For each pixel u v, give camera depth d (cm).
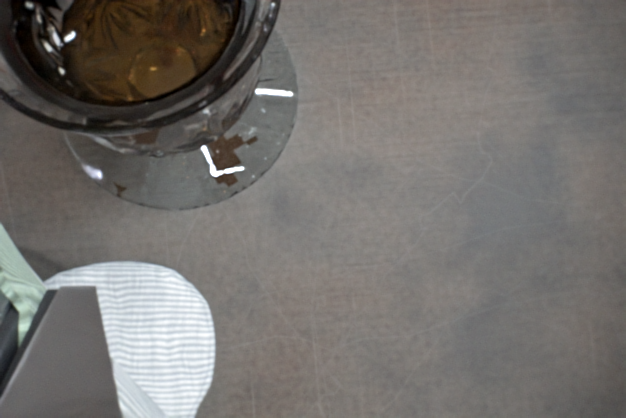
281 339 36.9
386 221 37.3
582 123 37.3
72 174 38.1
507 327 36.5
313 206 37.5
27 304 17.2
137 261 37.6
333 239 37.3
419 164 37.5
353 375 36.6
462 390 36.3
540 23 37.9
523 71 37.7
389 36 38.2
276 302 37.1
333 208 37.4
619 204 36.9
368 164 37.6
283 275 37.2
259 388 36.7
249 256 37.4
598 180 37.0
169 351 36.6
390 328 36.7
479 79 37.8
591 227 36.8
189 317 36.8
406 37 38.1
